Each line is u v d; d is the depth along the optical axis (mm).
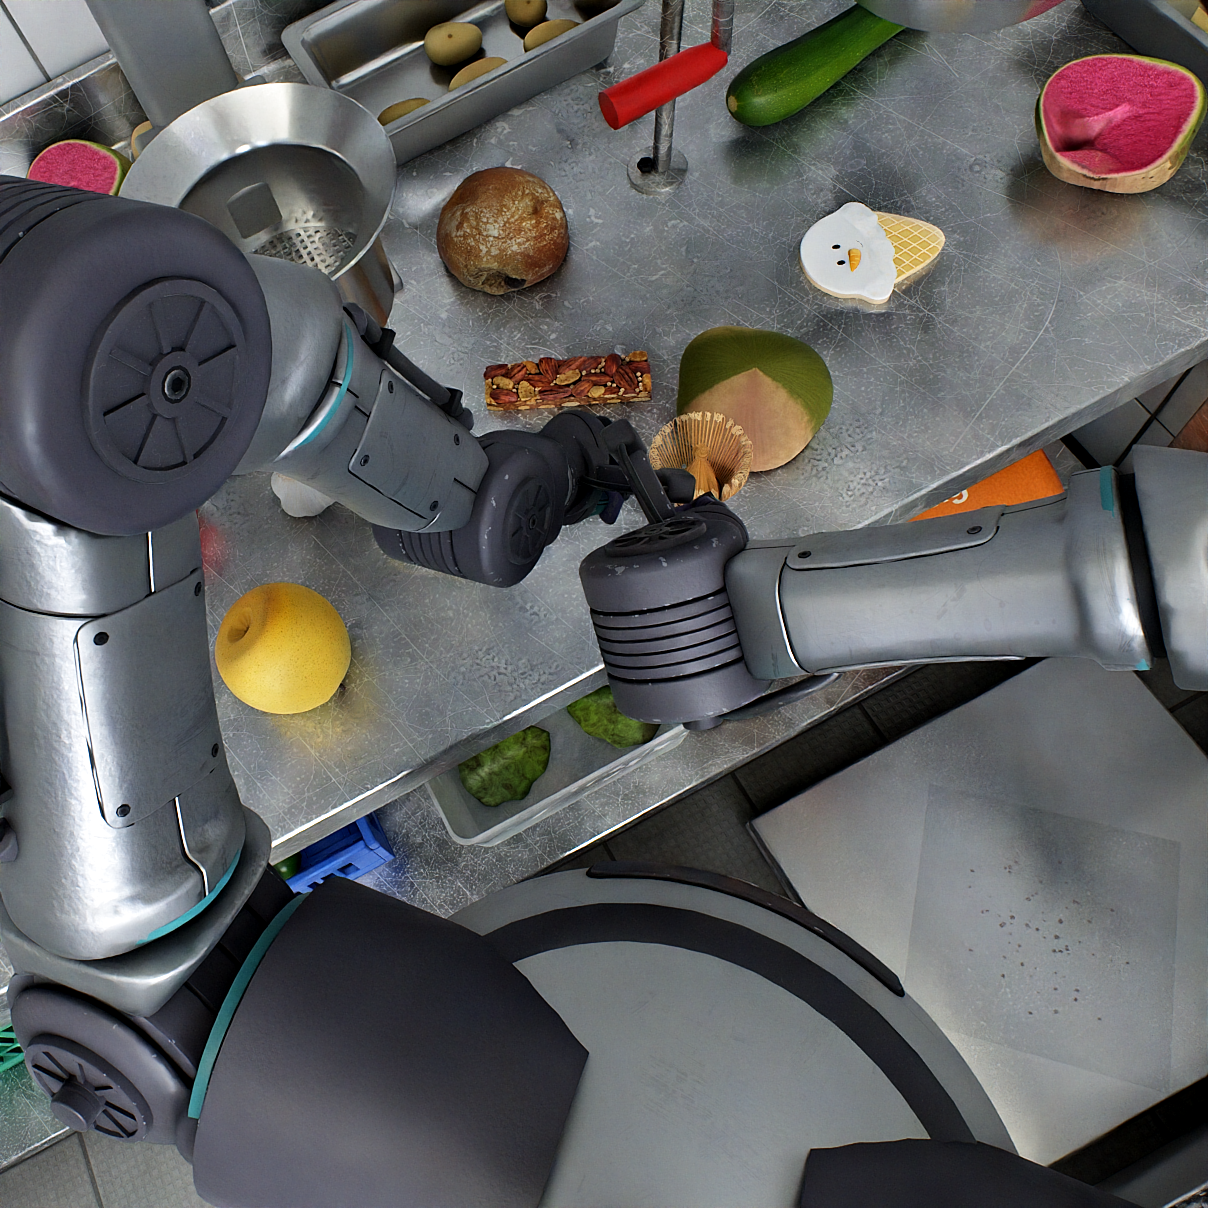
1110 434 1458
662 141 873
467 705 758
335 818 754
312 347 343
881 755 1474
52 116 985
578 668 755
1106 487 332
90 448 274
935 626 355
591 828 1390
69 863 341
